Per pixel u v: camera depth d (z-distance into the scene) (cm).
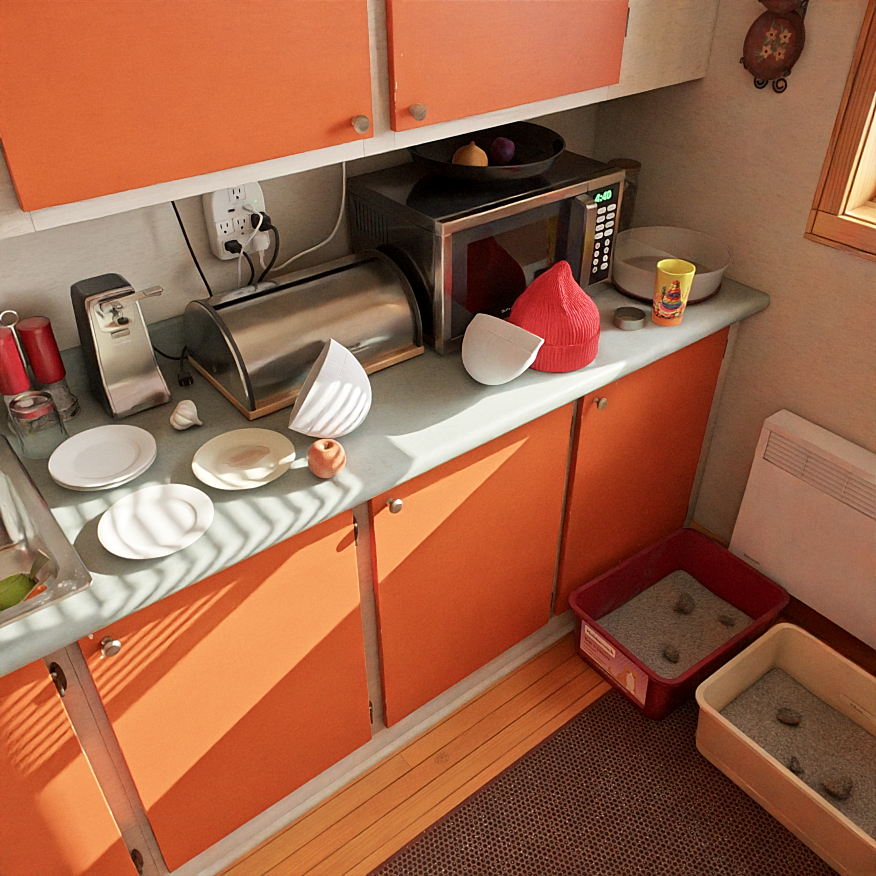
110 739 134.4
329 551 143.4
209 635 134.6
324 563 144.1
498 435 151.4
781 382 198.9
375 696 178.2
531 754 188.3
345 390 141.2
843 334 181.7
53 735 123.9
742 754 175.3
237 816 163.7
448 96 141.4
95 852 142.3
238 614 136.6
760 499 206.2
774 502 203.0
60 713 122.8
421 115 136.6
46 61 101.8
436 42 134.9
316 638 152.7
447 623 178.9
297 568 140.3
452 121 146.8
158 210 153.1
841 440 189.1
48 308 149.0
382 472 138.2
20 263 142.4
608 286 191.4
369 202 167.8
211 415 151.9
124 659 125.6
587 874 166.6
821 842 166.6
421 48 133.7
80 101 106.2
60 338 152.9
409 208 157.5
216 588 130.6
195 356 162.1
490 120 152.1
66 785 130.5
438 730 194.3
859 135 162.0
